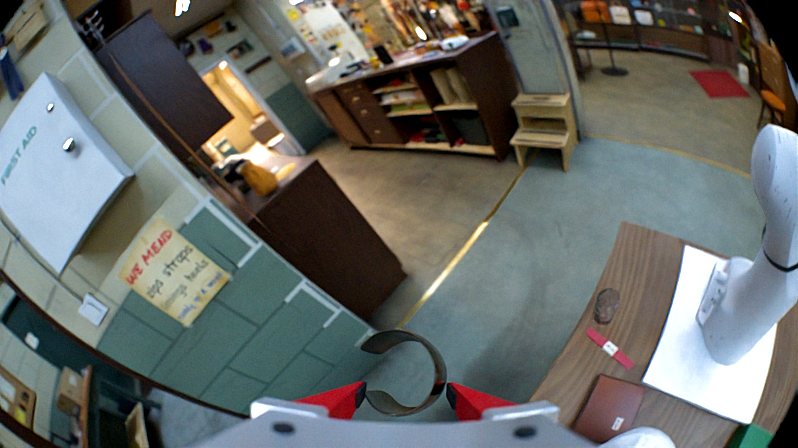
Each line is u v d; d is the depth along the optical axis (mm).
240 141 7659
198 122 855
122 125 488
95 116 421
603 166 1495
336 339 1176
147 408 1872
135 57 584
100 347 555
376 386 1298
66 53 257
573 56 2243
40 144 258
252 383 972
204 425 1527
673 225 997
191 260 726
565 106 1402
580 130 1693
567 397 344
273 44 3084
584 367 362
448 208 1936
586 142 1705
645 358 305
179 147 841
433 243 1786
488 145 2026
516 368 1055
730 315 179
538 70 1524
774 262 83
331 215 1279
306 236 1233
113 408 1622
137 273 623
